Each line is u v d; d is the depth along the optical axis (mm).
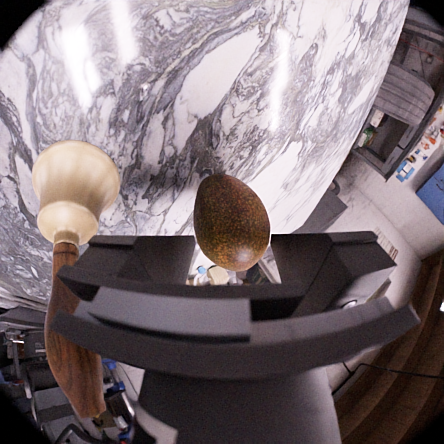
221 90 110
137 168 126
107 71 58
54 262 53
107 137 91
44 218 56
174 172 153
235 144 166
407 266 1588
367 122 1457
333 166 365
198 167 165
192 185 180
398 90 287
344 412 690
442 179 956
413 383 438
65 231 64
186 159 149
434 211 1173
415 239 1674
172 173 152
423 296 1196
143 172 133
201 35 67
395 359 845
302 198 410
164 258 75
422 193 1287
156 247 67
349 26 79
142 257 55
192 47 72
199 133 134
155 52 65
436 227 1276
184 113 112
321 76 134
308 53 105
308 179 339
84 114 69
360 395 761
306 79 132
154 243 66
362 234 50
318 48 101
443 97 466
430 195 1179
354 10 60
